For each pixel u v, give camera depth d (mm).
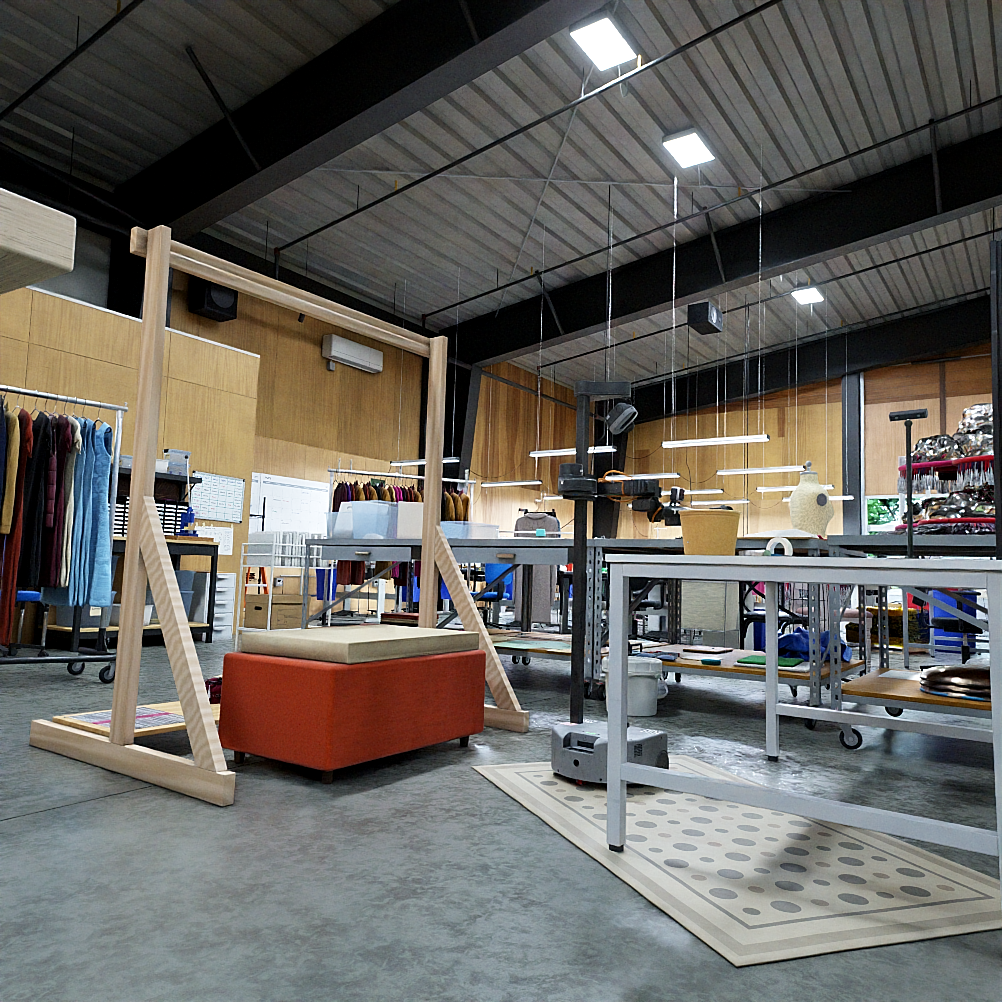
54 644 6642
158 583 2636
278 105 7942
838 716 3015
